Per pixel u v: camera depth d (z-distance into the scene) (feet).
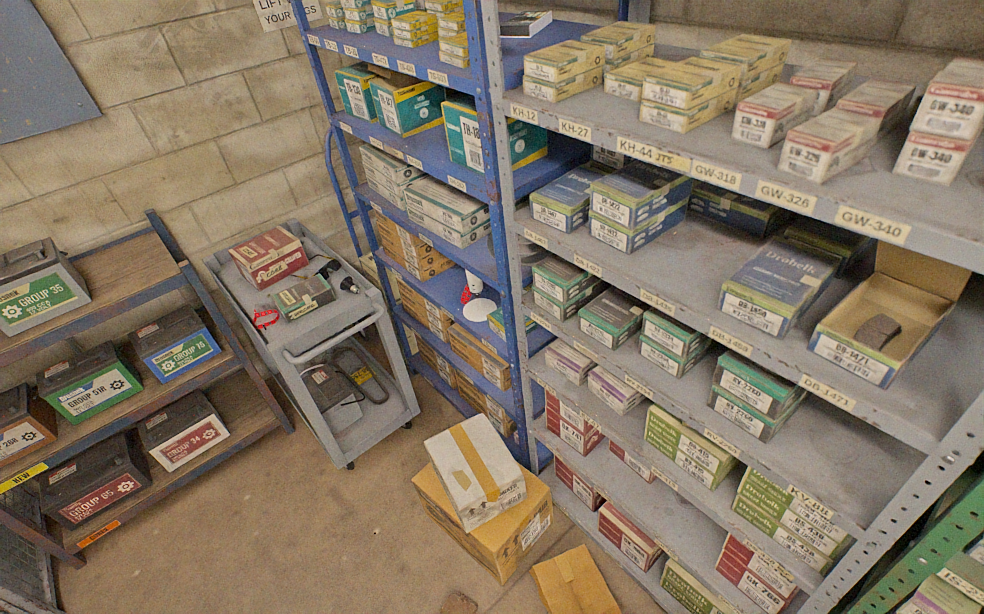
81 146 5.703
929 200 1.936
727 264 3.207
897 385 2.401
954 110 1.875
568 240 3.575
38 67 5.063
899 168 2.077
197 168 6.565
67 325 5.171
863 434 3.156
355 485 7.028
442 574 6.022
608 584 5.767
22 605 5.562
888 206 1.932
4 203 5.493
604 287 4.322
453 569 6.054
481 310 5.717
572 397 4.645
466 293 5.722
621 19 3.862
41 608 5.725
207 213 6.890
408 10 4.509
